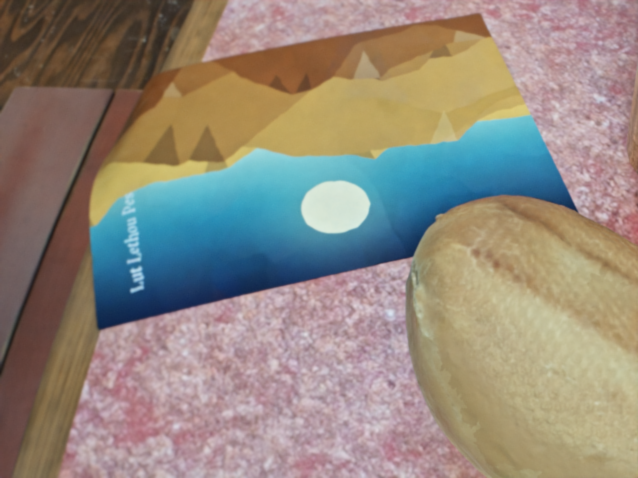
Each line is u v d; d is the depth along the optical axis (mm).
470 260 269
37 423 308
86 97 790
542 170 401
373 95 414
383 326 349
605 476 261
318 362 337
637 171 407
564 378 261
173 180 373
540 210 289
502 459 270
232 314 343
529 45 448
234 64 415
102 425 310
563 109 425
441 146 402
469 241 271
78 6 1504
